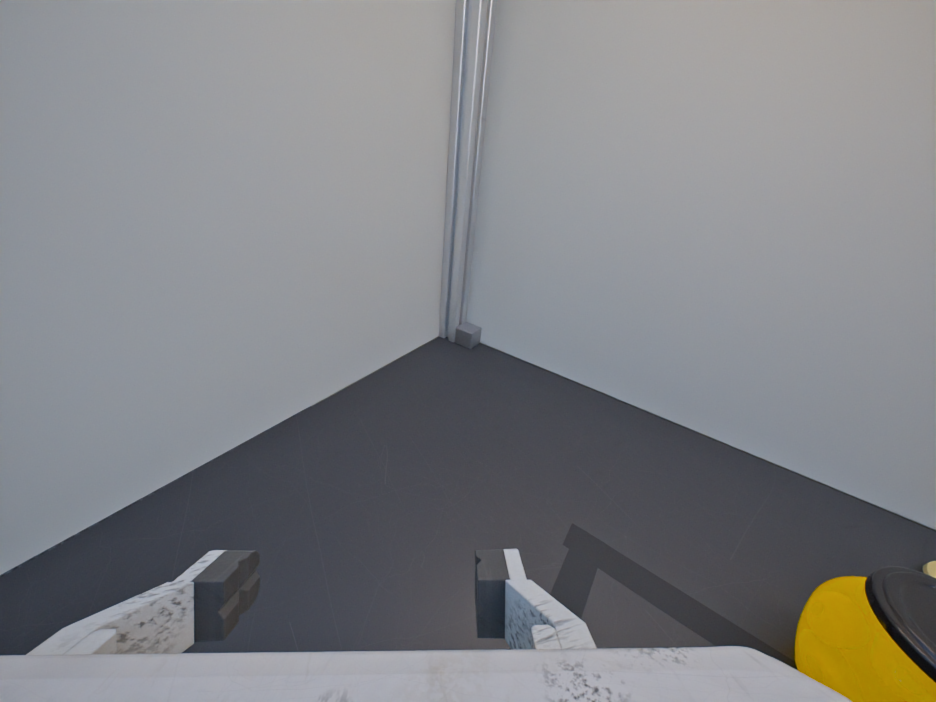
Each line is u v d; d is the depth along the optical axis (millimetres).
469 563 312
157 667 61
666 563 328
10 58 195
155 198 267
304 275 396
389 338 563
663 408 517
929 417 358
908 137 299
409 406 493
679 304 452
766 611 299
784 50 321
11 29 192
